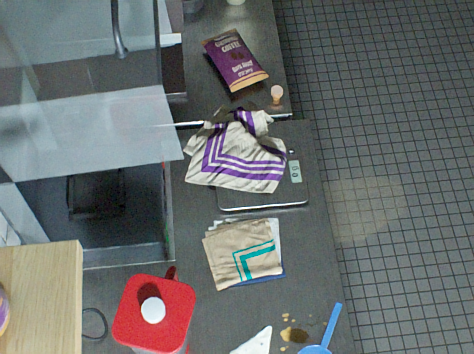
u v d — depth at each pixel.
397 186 2.541
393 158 2.606
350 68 2.840
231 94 1.647
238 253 1.412
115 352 1.314
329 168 2.581
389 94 2.769
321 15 2.998
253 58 1.645
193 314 1.355
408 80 2.808
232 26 1.763
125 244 1.361
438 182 2.551
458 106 2.739
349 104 2.741
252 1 1.811
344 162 2.595
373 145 2.637
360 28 2.959
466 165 2.592
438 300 2.307
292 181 1.498
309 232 1.453
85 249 1.356
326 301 1.371
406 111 2.725
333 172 2.572
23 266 0.781
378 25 2.969
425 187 2.540
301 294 1.379
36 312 0.752
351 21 2.980
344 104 2.741
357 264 2.374
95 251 1.363
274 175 1.480
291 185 1.493
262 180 1.491
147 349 1.086
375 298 2.309
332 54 2.880
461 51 2.893
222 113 1.615
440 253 2.398
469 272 2.361
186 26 1.762
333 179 2.555
